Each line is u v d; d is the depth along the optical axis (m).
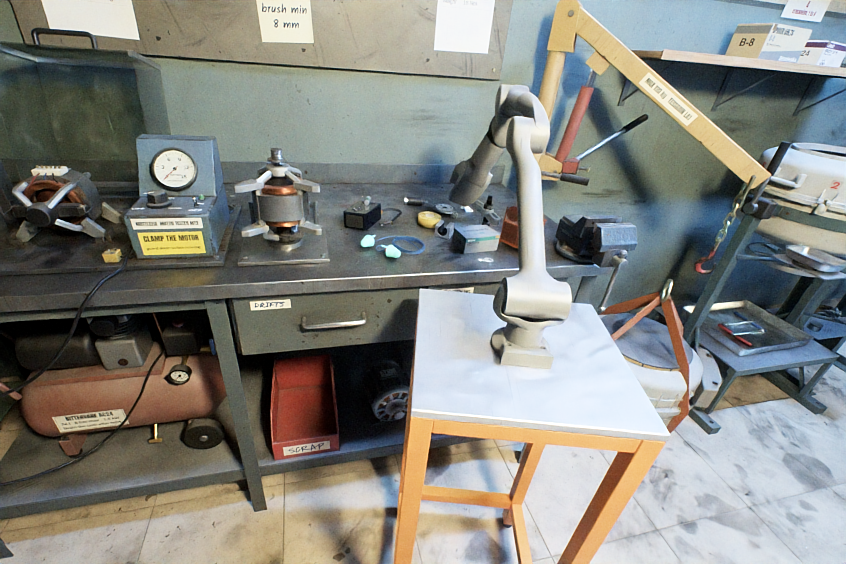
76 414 1.095
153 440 1.216
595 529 0.717
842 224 1.350
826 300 2.653
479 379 0.649
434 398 0.606
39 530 1.187
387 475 1.423
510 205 1.376
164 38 1.128
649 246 2.015
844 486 1.527
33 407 1.071
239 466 1.207
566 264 1.013
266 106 1.290
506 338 0.709
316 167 1.396
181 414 1.186
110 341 1.078
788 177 1.429
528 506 1.364
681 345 1.451
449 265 0.960
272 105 1.292
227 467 1.202
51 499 1.084
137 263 0.835
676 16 1.448
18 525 1.194
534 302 0.644
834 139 1.933
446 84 1.384
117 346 1.083
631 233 0.938
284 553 1.184
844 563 1.281
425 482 1.411
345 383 1.532
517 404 0.609
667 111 1.238
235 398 1.014
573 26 1.244
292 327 0.932
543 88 1.360
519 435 0.602
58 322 1.078
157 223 0.814
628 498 0.664
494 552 1.230
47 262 0.811
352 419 1.389
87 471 1.158
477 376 0.655
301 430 1.330
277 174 0.861
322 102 1.322
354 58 1.264
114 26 1.089
